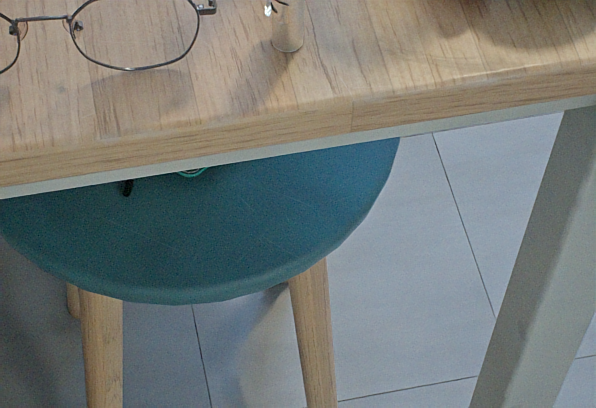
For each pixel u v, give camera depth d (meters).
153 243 0.871
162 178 0.900
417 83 0.567
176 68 0.567
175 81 0.563
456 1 0.593
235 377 1.316
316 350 1.083
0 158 0.542
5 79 0.561
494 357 0.947
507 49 0.578
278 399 1.304
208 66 0.568
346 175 0.906
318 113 0.562
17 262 1.382
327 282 1.020
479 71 0.571
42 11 0.583
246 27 0.581
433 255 1.402
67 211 0.883
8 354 1.324
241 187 0.898
